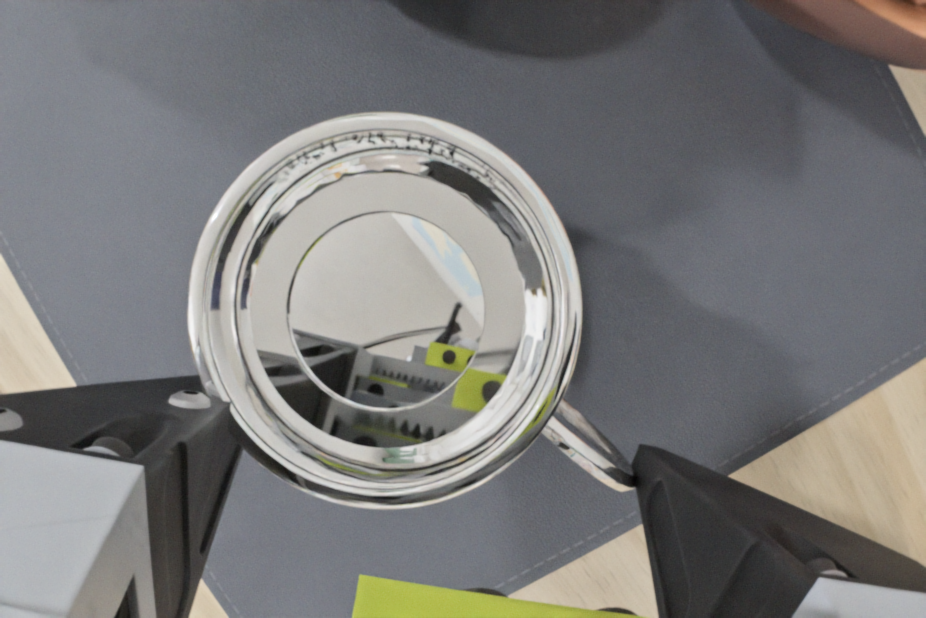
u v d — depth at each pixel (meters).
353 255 0.106
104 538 0.060
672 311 0.176
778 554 0.084
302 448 0.109
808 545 0.092
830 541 0.095
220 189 0.179
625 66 0.161
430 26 0.163
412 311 0.107
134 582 0.071
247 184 0.097
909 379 0.175
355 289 0.107
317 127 0.094
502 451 0.104
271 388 0.111
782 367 0.176
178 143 0.177
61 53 0.172
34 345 0.198
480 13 0.161
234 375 0.107
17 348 0.199
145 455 0.075
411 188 0.102
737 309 0.174
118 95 0.174
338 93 0.170
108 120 0.176
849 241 0.165
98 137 0.178
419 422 0.111
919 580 0.085
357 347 0.109
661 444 0.185
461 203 0.102
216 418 0.098
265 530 0.203
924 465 0.180
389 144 0.095
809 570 0.080
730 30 0.155
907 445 0.179
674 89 0.161
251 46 0.168
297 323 0.109
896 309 0.168
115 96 0.174
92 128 0.177
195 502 0.093
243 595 0.209
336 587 0.205
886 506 0.184
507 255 0.103
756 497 0.112
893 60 0.121
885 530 0.186
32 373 0.201
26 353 0.199
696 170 0.166
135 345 0.192
